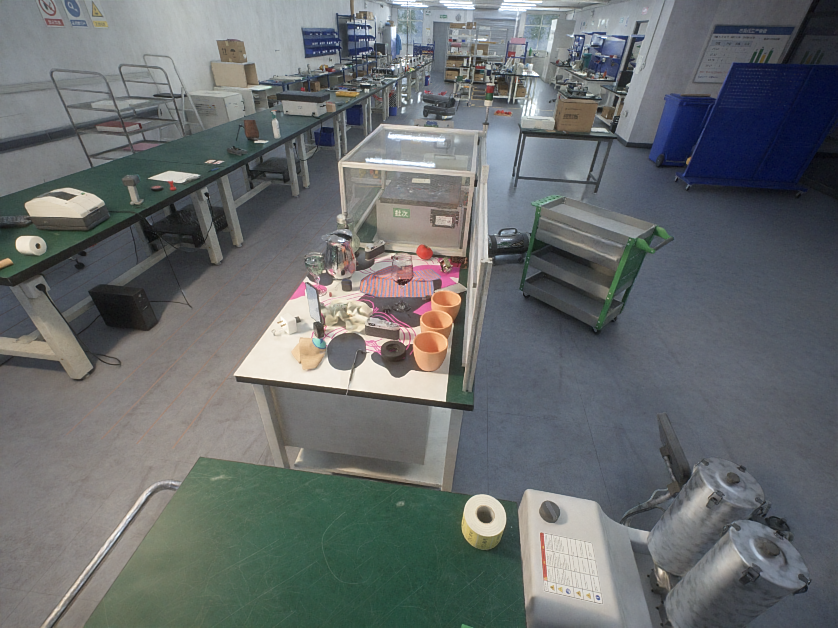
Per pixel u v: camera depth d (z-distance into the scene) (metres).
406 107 11.116
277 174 5.709
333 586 0.840
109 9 5.147
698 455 2.095
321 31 11.664
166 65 6.123
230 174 5.612
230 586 0.834
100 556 0.882
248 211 4.547
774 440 2.198
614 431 2.196
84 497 1.791
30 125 4.378
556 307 3.036
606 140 5.145
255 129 3.885
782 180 5.767
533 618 1.220
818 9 6.595
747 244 4.324
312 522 0.944
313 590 0.833
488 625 0.796
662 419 1.692
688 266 3.853
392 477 1.676
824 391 2.527
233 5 7.580
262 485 1.015
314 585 0.840
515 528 0.951
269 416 1.478
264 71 8.860
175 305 2.999
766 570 0.979
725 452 2.118
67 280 3.218
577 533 1.381
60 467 1.904
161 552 0.883
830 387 2.559
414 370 1.376
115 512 1.741
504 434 2.148
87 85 4.948
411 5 19.176
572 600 1.221
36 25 4.356
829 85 5.105
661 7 7.208
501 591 0.845
